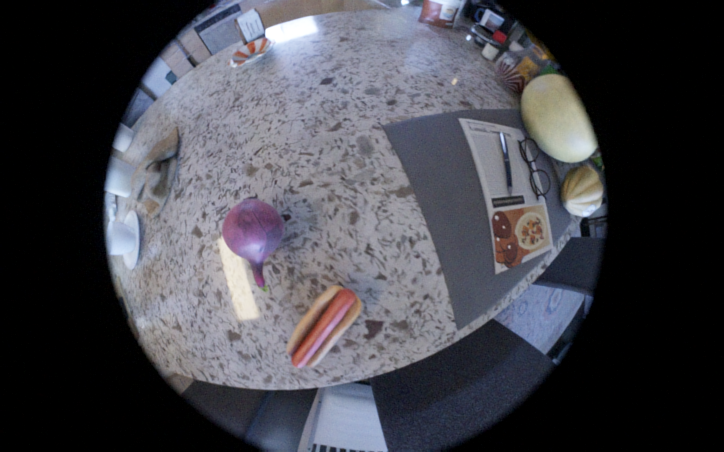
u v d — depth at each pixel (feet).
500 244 0.672
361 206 0.720
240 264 0.668
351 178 0.741
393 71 0.883
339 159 0.757
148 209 0.693
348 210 0.716
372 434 1.665
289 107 0.818
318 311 0.555
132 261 0.596
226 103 0.846
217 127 0.807
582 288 0.592
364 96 0.831
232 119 0.814
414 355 0.600
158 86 3.722
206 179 0.742
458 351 1.032
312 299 0.649
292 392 2.875
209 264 0.662
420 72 0.891
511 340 0.782
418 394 0.772
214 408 0.620
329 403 1.894
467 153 0.772
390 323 0.632
